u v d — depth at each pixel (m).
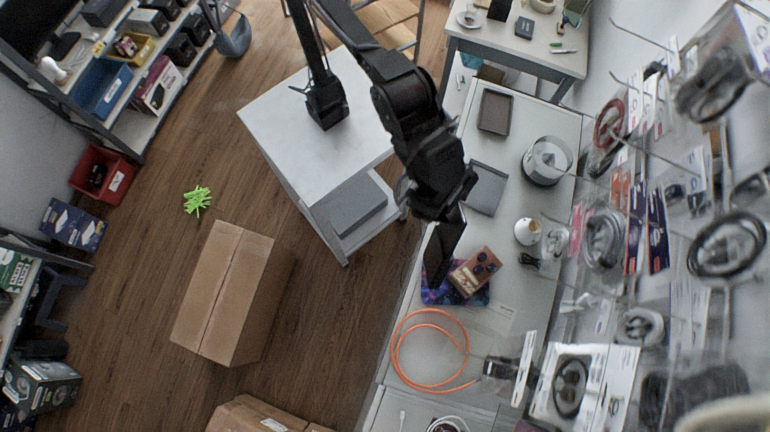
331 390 1.753
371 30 1.848
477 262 0.908
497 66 1.974
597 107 1.117
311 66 0.829
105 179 2.111
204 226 2.015
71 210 1.774
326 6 0.499
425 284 0.931
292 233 2.001
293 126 1.063
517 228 0.964
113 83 1.695
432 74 2.324
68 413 1.660
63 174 1.889
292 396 1.741
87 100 1.782
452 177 0.472
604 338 0.675
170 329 1.835
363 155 1.032
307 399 1.737
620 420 0.357
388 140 1.046
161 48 1.913
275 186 2.086
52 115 1.680
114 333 1.818
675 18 0.696
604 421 0.384
